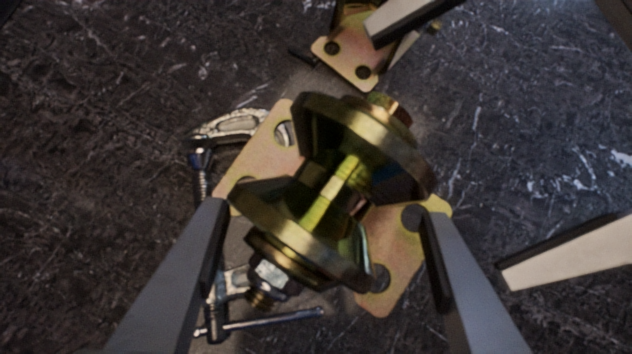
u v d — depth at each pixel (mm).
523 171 290
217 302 238
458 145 293
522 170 290
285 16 312
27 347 247
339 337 257
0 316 251
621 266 276
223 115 271
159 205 272
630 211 115
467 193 284
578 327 265
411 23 134
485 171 289
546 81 309
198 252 115
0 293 254
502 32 318
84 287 257
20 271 258
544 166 292
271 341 255
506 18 321
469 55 311
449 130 295
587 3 328
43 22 302
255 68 300
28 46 296
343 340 257
